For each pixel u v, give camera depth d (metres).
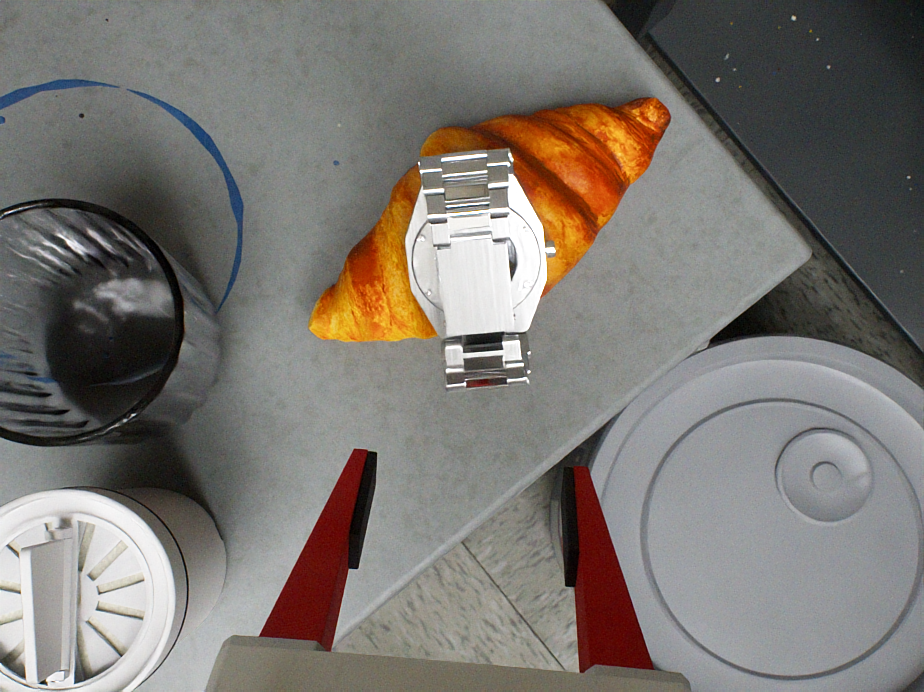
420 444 0.451
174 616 0.331
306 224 0.457
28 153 0.456
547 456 0.452
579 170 0.427
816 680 0.987
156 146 0.458
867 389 1.011
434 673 0.189
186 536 0.380
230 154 0.459
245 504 0.447
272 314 0.454
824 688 0.988
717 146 0.466
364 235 0.458
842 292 1.380
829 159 1.136
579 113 0.440
